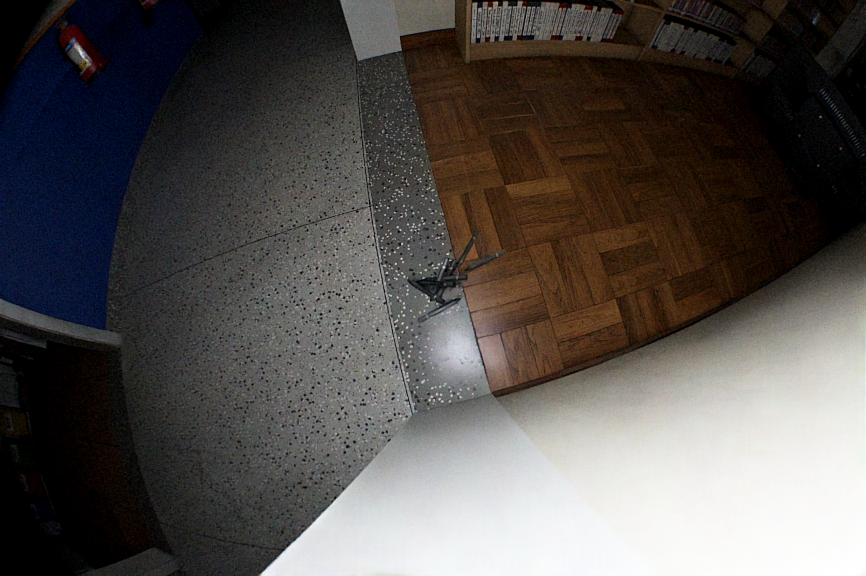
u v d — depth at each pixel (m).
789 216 0.923
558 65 1.065
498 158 0.910
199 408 0.666
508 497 0.178
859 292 0.168
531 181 0.889
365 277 0.797
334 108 0.971
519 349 0.755
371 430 0.689
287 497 0.617
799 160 0.934
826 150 0.725
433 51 1.071
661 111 1.023
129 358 0.681
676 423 0.198
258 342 0.737
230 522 0.563
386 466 0.306
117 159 0.705
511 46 1.008
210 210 0.851
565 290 0.799
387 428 0.692
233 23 1.313
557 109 0.983
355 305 0.776
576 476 0.181
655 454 0.165
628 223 0.862
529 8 0.819
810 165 0.872
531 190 0.881
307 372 0.722
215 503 0.577
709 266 0.832
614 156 0.932
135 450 0.576
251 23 1.271
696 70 1.170
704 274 0.824
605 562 0.083
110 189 0.682
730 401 0.181
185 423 0.646
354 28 0.893
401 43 1.031
